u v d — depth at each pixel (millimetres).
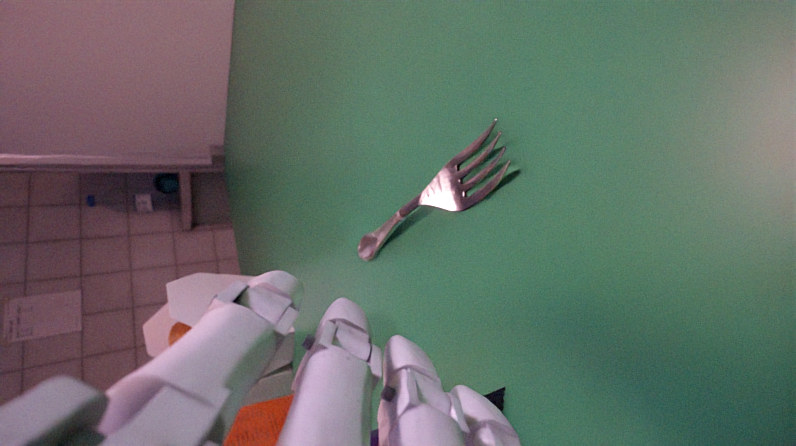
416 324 260
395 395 81
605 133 136
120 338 1389
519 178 172
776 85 97
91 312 1384
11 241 1370
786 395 101
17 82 751
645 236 128
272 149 577
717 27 106
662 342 126
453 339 225
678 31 114
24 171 904
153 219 1607
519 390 183
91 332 1360
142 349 1404
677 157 118
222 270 1641
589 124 141
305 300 492
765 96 99
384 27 262
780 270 100
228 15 756
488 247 193
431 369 94
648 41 122
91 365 1322
